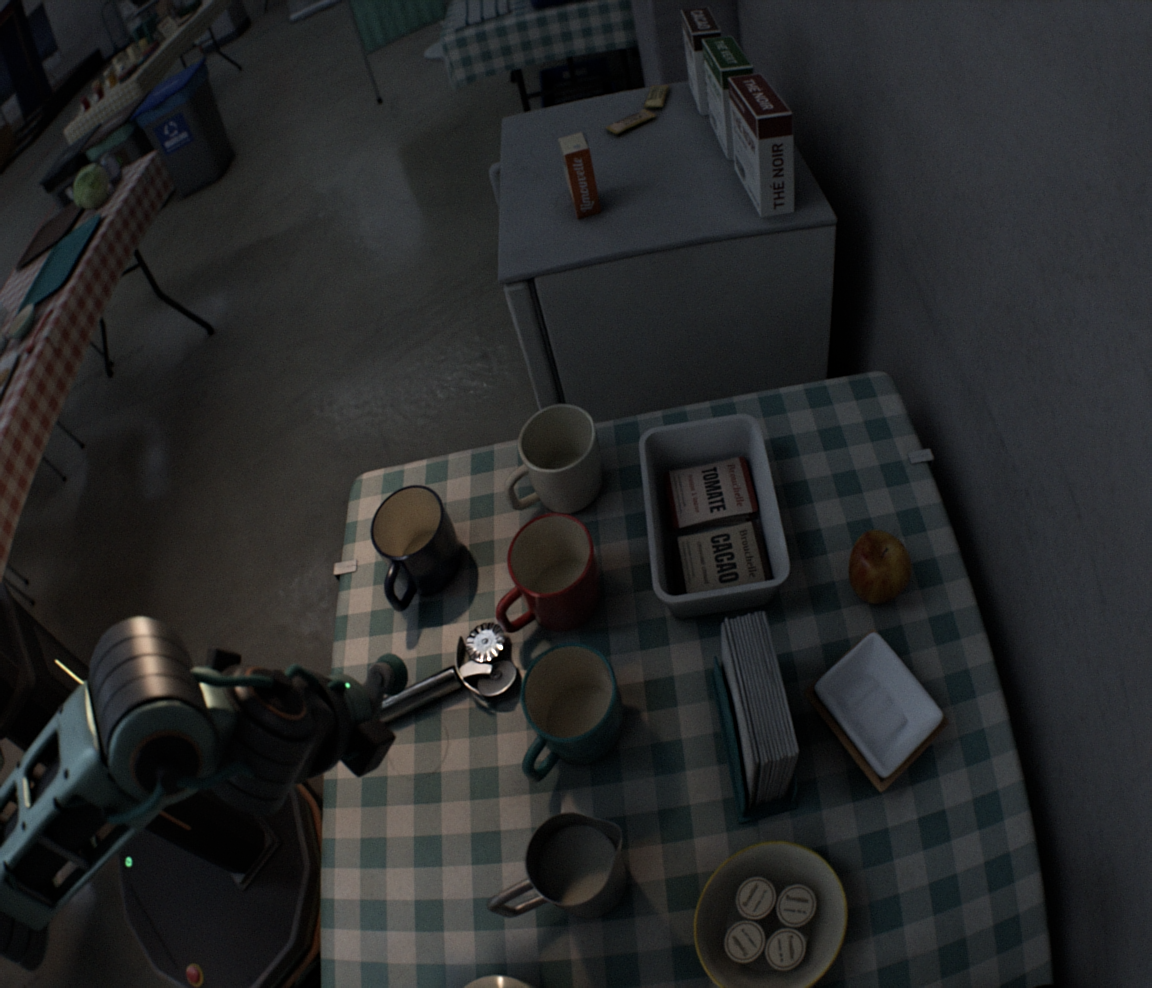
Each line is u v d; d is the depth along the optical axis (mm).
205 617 1854
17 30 6657
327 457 2084
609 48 1983
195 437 2289
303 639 1754
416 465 969
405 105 3416
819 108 1108
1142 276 381
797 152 1047
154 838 1233
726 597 731
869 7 761
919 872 573
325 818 720
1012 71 486
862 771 643
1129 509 457
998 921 519
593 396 1178
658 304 1048
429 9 3290
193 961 1072
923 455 819
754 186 953
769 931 576
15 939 289
